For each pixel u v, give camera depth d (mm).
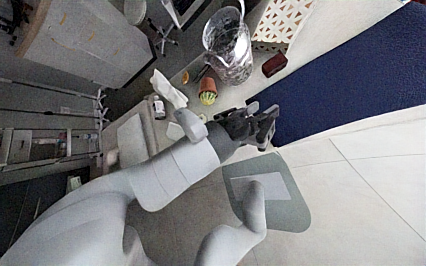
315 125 399
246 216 484
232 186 831
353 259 798
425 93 336
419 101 339
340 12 430
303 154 906
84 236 114
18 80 2095
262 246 985
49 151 1959
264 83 503
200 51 1482
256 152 502
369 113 361
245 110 238
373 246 773
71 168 2033
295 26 421
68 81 2274
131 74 1929
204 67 650
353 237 797
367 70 371
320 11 451
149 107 910
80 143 2213
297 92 431
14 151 1564
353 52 386
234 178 830
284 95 449
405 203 740
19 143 1602
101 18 1292
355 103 370
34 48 1416
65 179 1673
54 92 2281
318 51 435
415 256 733
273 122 170
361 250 787
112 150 1048
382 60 364
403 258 743
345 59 390
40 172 1848
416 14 350
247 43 371
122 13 1605
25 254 108
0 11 1295
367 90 366
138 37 1680
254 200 537
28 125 1946
